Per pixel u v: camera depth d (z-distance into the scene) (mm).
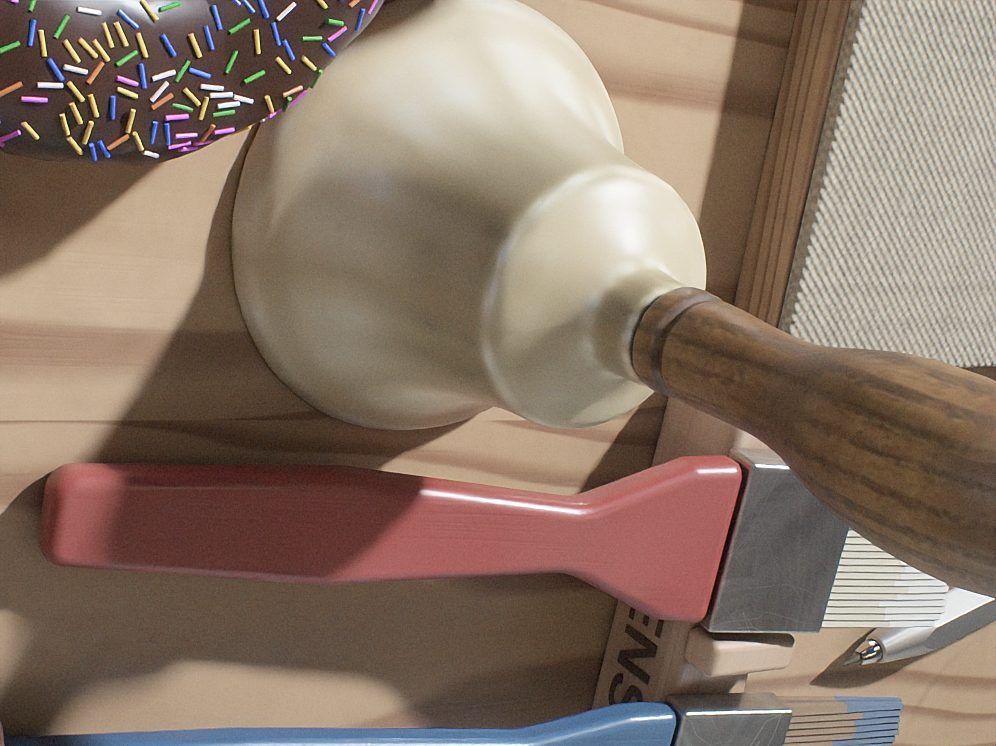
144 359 293
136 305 289
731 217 357
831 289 354
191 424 303
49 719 307
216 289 296
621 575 334
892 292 365
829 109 340
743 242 361
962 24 349
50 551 286
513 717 372
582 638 375
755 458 341
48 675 304
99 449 294
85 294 283
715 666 350
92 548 288
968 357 387
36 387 284
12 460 286
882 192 353
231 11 249
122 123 245
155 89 245
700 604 344
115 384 292
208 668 323
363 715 348
